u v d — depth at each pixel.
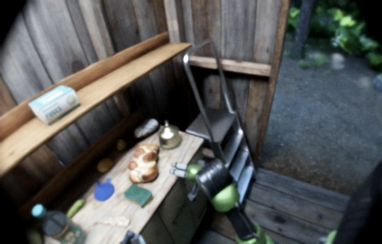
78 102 0.616
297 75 3.317
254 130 1.547
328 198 1.472
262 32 1.062
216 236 1.355
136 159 0.818
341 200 1.435
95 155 0.874
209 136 1.081
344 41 3.641
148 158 0.789
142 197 0.690
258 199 1.559
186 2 1.175
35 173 0.719
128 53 0.910
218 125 1.206
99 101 0.650
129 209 0.680
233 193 0.434
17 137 0.517
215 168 0.434
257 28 1.063
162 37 1.103
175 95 1.583
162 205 0.735
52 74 0.699
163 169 0.819
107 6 0.828
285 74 3.381
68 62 0.746
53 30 0.652
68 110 0.590
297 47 3.815
